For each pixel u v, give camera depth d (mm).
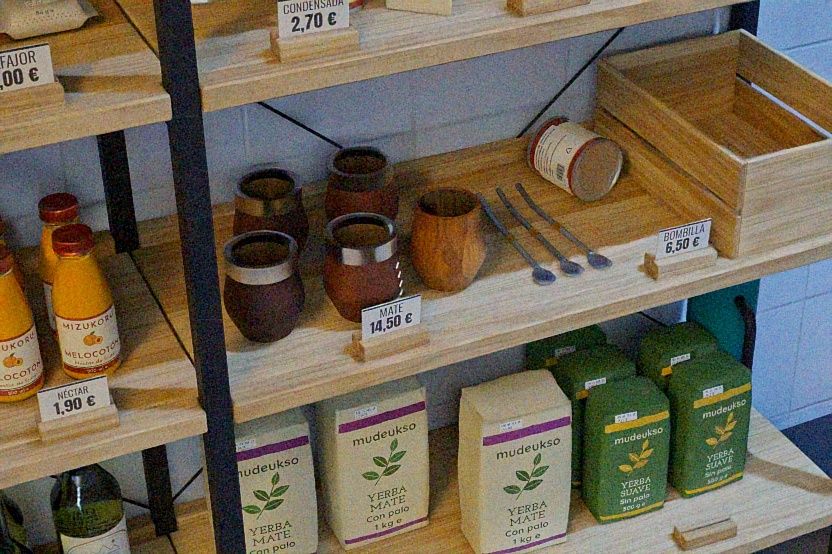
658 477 1861
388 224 1515
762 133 1851
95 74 1281
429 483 1946
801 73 1757
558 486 1792
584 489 1889
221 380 1409
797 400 2297
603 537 1855
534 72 1809
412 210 1726
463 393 1757
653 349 1903
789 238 1644
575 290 1580
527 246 1656
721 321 1932
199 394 1429
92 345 1436
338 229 1524
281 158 1722
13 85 1215
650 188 1745
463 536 1861
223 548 1509
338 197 1621
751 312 1890
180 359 1488
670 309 2093
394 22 1363
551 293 1576
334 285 1505
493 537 1798
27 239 1640
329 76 1298
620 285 1586
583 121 1867
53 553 1822
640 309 1583
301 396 1452
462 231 1534
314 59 1299
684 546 1830
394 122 1762
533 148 1744
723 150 1589
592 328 1932
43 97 1216
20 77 1213
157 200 1682
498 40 1351
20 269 1621
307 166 1741
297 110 1701
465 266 1549
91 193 1645
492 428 1721
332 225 1514
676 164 1789
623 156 1785
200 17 1381
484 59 1771
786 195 1611
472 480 1769
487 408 1726
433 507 1907
